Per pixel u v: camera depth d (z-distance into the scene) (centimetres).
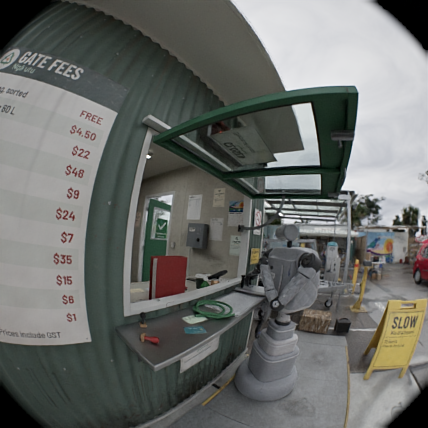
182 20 42.9
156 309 66.6
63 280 35.8
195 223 209.3
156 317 65.3
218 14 39.1
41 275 29.7
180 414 59.8
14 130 18.3
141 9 29.7
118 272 54.1
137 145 59.7
